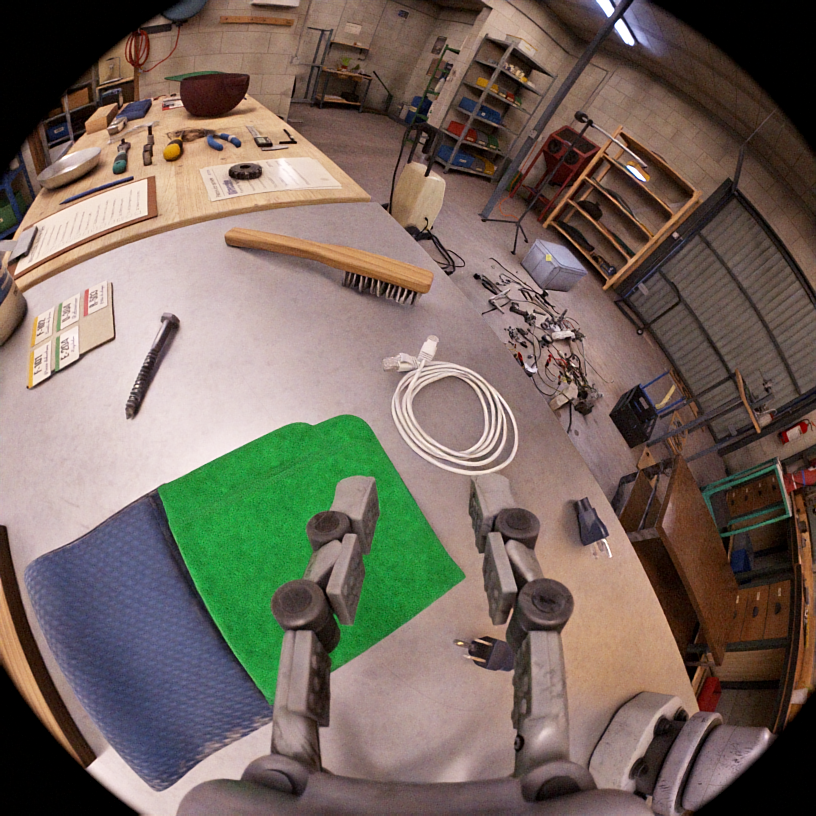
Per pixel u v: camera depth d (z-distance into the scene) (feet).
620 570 0.858
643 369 8.152
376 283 0.963
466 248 6.938
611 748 0.472
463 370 0.942
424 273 0.895
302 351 0.787
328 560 0.223
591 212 9.000
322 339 0.827
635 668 0.698
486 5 3.684
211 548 0.483
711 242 6.647
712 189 5.499
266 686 0.384
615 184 8.389
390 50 9.425
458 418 0.876
